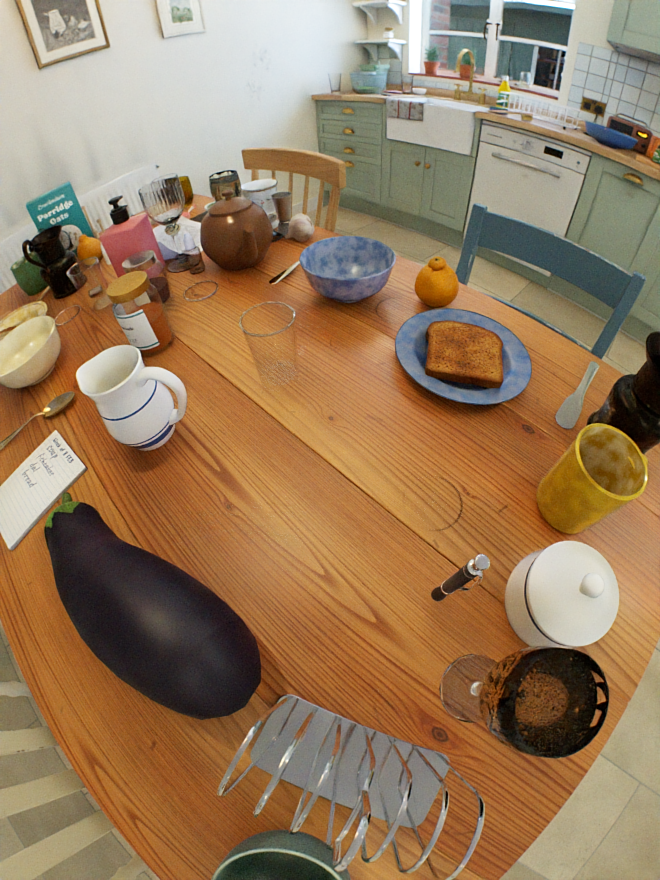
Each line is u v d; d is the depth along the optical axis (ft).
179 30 3.419
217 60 4.280
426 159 5.713
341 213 8.142
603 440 0.994
